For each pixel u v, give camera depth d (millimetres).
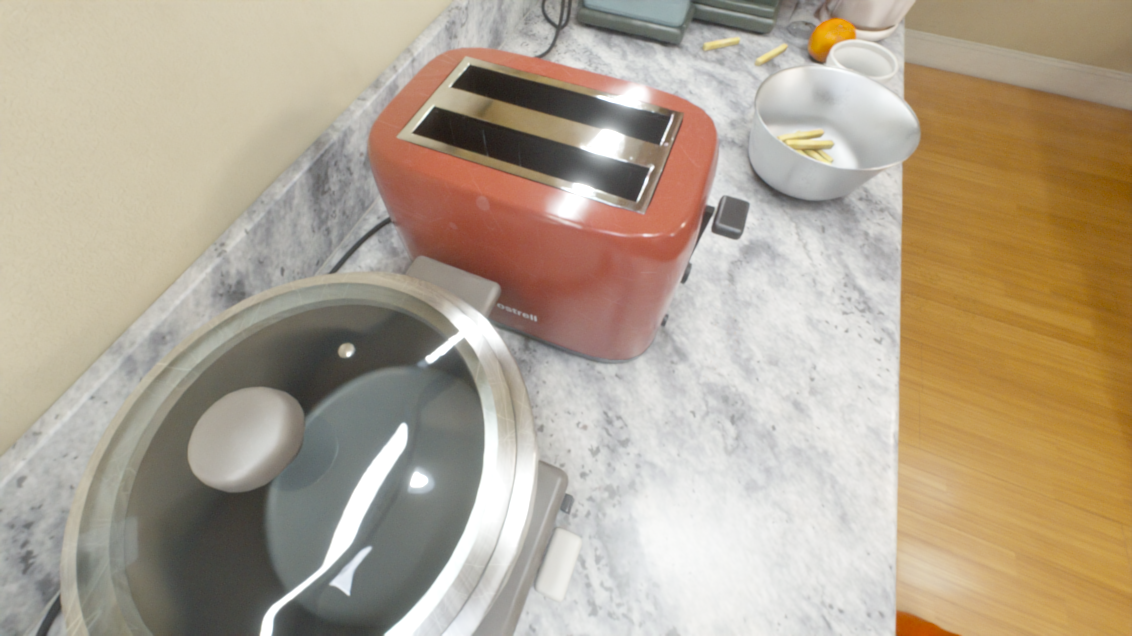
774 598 319
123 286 310
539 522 240
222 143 341
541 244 275
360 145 456
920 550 1122
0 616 290
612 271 272
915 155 1840
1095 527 1147
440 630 169
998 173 1787
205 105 320
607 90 313
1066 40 1887
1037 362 1377
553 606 317
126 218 297
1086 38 1858
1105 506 1172
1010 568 1102
